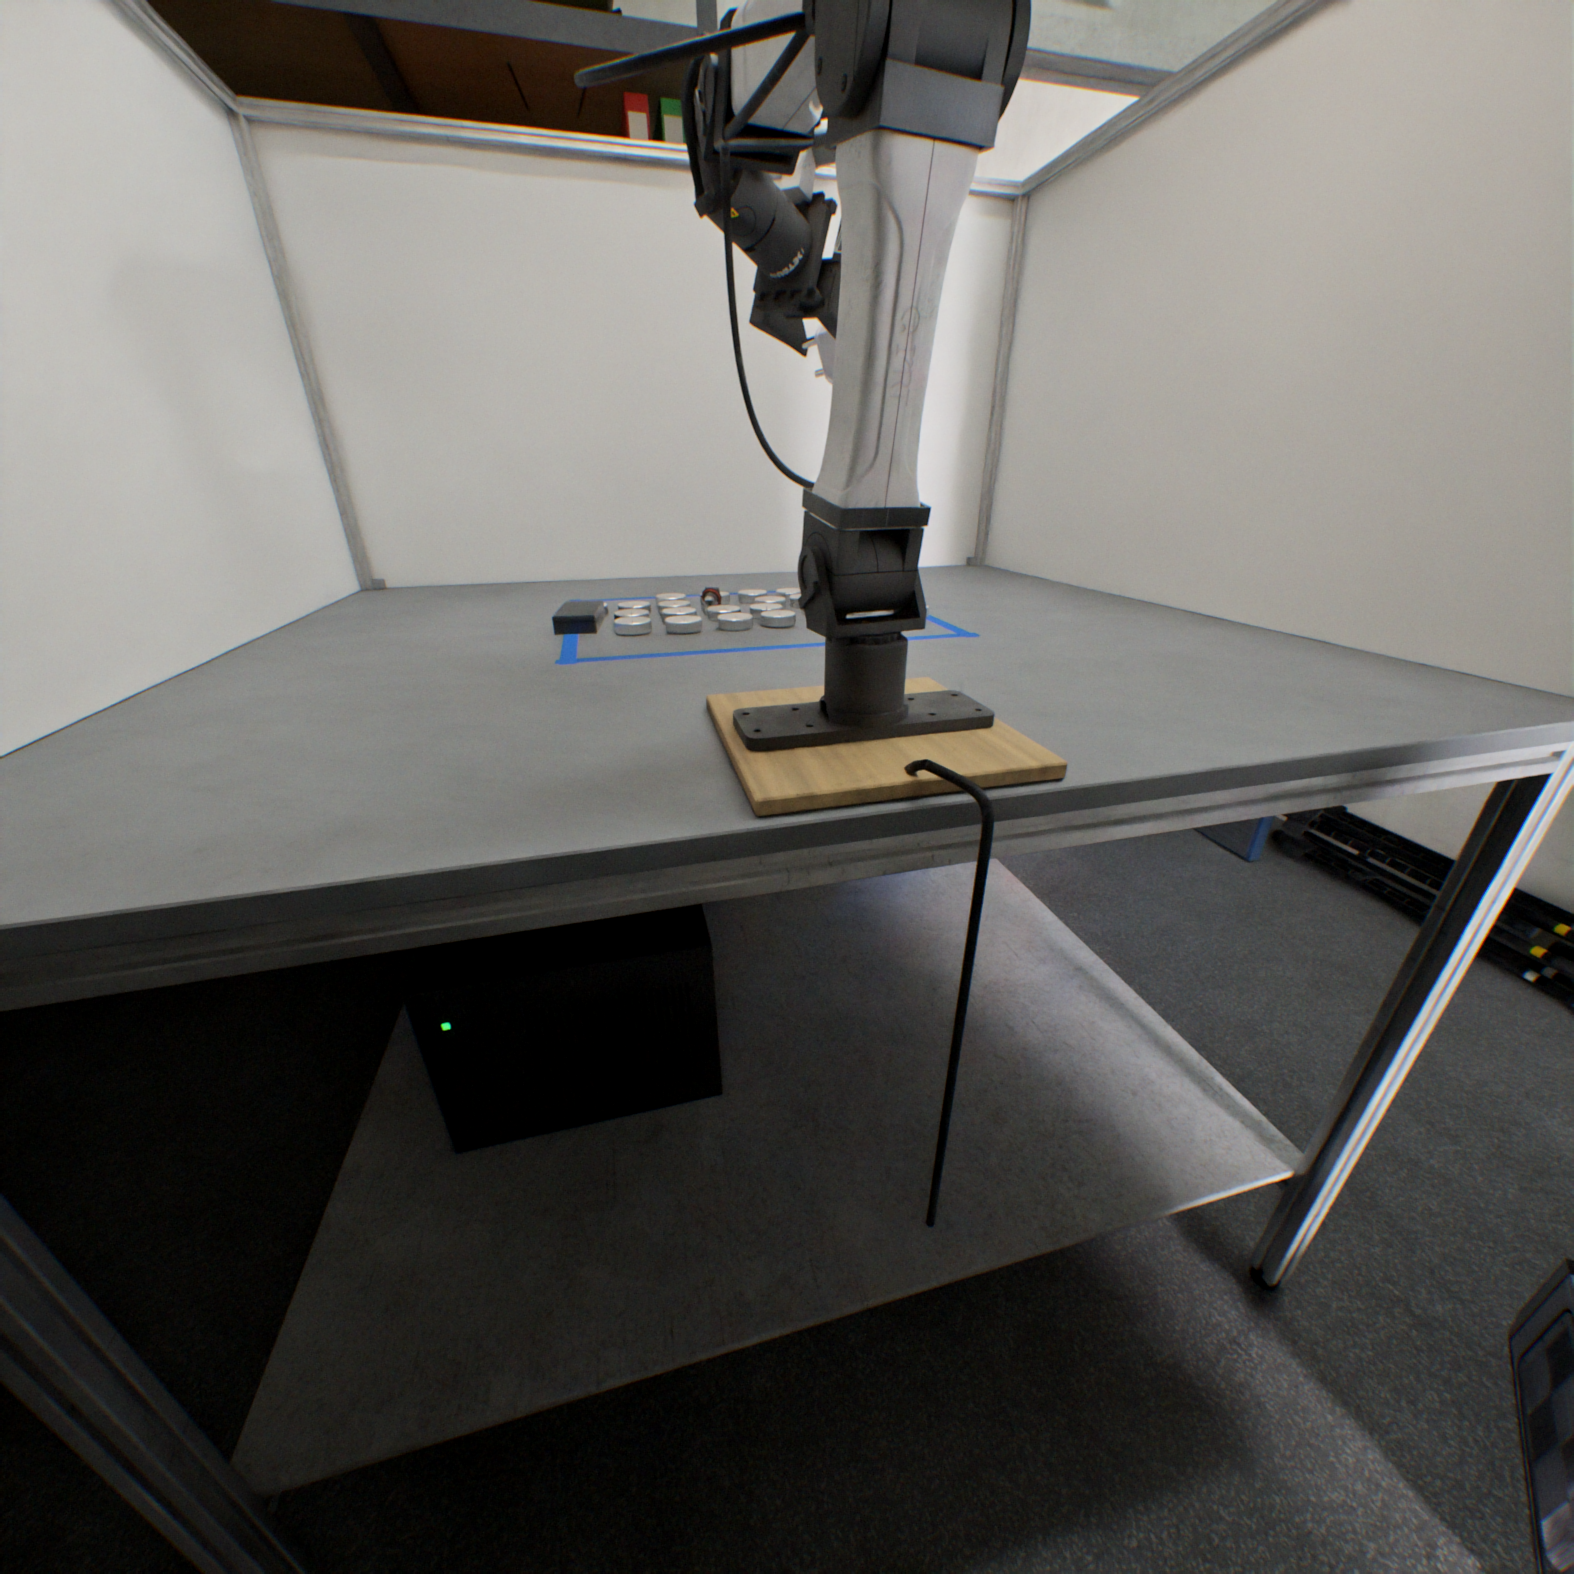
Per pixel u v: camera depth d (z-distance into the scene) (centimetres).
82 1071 133.3
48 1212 107.6
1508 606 64.4
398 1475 78.9
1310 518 81.5
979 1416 83.6
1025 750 46.5
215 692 64.7
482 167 105.4
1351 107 72.3
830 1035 111.0
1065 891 189.2
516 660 75.5
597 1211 84.5
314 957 36.5
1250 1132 94.2
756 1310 74.4
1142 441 105.3
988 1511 75.9
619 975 85.8
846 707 48.3
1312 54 75.4
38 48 61.4
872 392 39.3
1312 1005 148.0
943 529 149.8
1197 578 98.3
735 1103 99.0
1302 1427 82.5
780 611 93.3
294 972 159.8
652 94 133.5
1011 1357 89.2
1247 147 83.8
